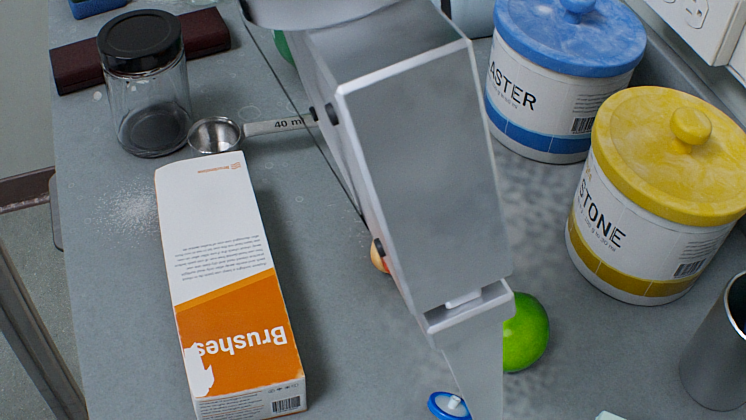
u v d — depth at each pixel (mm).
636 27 616
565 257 596
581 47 590
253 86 714
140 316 532
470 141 186
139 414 479
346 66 171
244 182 561
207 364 457
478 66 757
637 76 724
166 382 498
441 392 499
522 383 516
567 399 508
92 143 650
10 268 723
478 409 283
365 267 577
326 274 570
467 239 207
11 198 1722
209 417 460
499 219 206
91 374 496
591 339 543
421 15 180
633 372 525
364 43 177
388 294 562
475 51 775
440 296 218
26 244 1671
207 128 642
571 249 588
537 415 499
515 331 485
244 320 480
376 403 500
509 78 623
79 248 570
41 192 1748
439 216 198
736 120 616
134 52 560
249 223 535
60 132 657
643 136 521
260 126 634
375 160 180
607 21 621
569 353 534
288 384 455
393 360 523
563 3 597
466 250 209
